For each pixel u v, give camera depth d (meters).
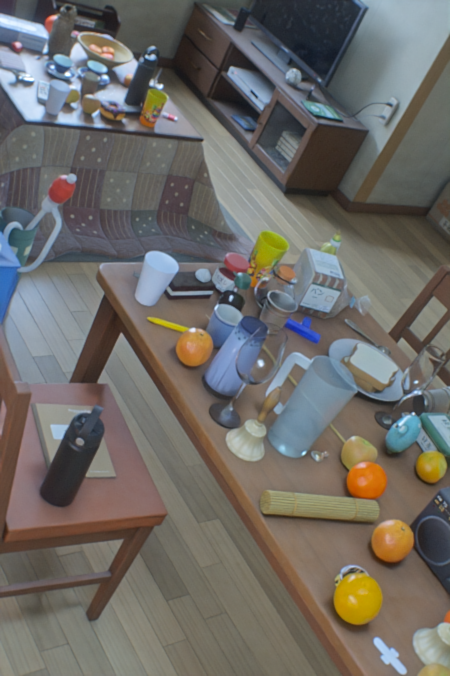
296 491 1.688
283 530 1.593
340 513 1.647
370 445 1.797
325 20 4.361
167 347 1.864
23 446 1.853
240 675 2.166
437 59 4.124
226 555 2.449
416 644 1.505
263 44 4.709
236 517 2.577
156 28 4.863
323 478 1.751
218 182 4.223
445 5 4.047
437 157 4.676
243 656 2.213
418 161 4.614
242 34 4.735
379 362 2.082
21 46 3.453
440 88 4.285
